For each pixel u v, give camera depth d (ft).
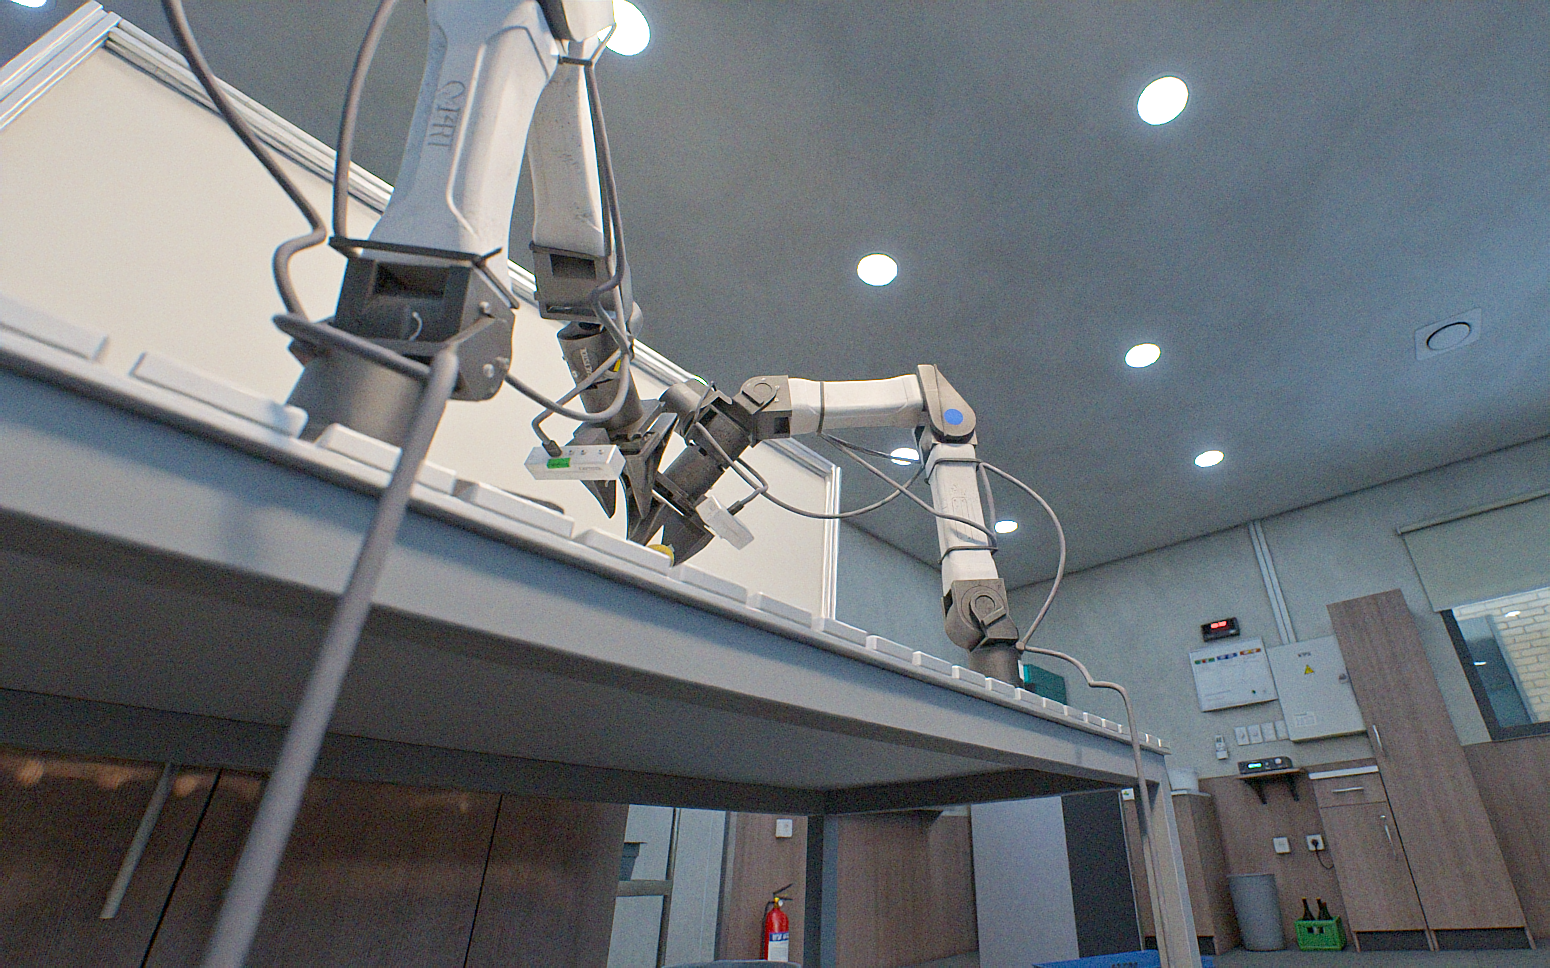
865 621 15.130
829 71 6.808
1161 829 3.011
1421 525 14.049
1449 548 13.669
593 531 1.064
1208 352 10.892
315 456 0.774
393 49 6.336
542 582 1.000
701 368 10.865
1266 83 6.991
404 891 2.629
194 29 6.009
